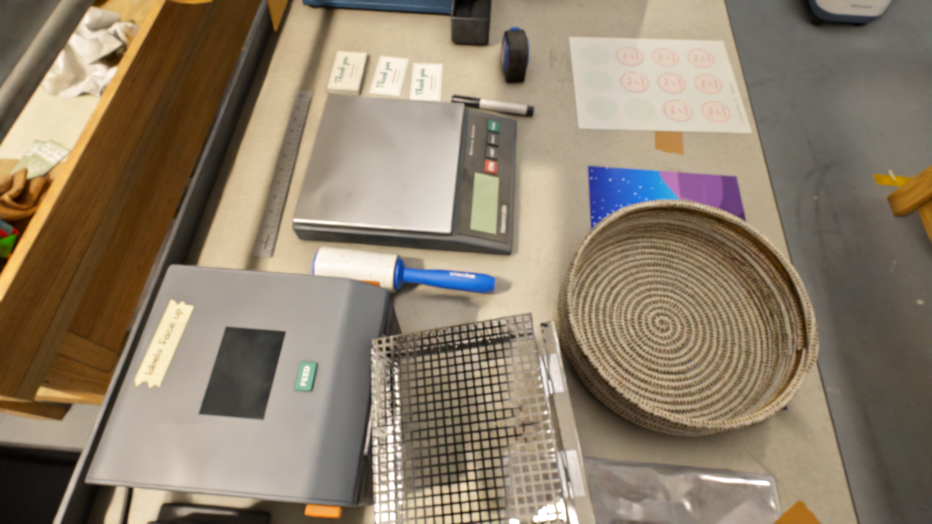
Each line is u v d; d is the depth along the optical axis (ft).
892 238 5.670
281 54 2.777
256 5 4.278
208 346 1.445
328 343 1.452
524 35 2.543
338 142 2.280
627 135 2.525
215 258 2.183
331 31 2.867
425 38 2.846
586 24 2.913
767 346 1.971
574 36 2.864
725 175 2.409
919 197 5.487
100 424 1.737
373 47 2.809
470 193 2.218
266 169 2.408
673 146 2.493
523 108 2.539
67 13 1.609
